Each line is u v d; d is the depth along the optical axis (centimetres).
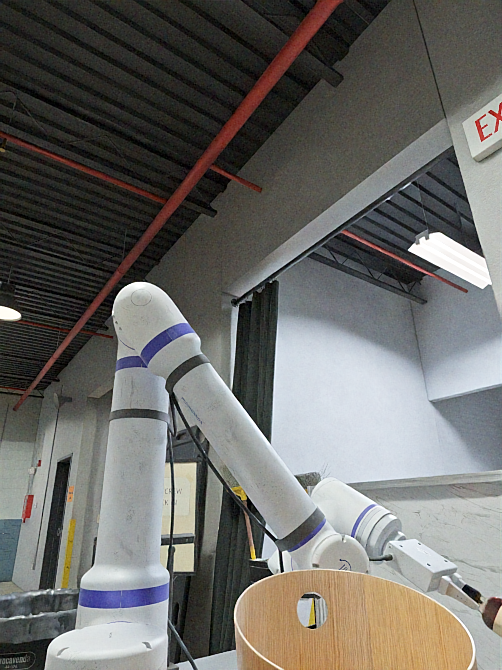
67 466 747.2
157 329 76.0
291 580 59.7
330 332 448.5
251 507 266.5
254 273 331.8
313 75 295.9
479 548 130.5
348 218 271.4
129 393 84.6
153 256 507.3
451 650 48.7
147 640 55.4
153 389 86.1
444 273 532.1
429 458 478.3
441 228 467.9
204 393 74.4
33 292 579.7
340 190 255.7
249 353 313.0
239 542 263.3
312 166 285.1
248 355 313.6
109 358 603.7
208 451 321.8
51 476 762.1
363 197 253.3
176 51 280.7
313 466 374.5
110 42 272.3
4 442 945.5
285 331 409.3
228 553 277.3
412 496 152.1
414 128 216.9
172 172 382.7
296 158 303.7
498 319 465.0
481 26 195.7
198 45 275.3
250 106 254.8
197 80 301.6
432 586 67.6
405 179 230.9
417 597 54.7
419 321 548.1
